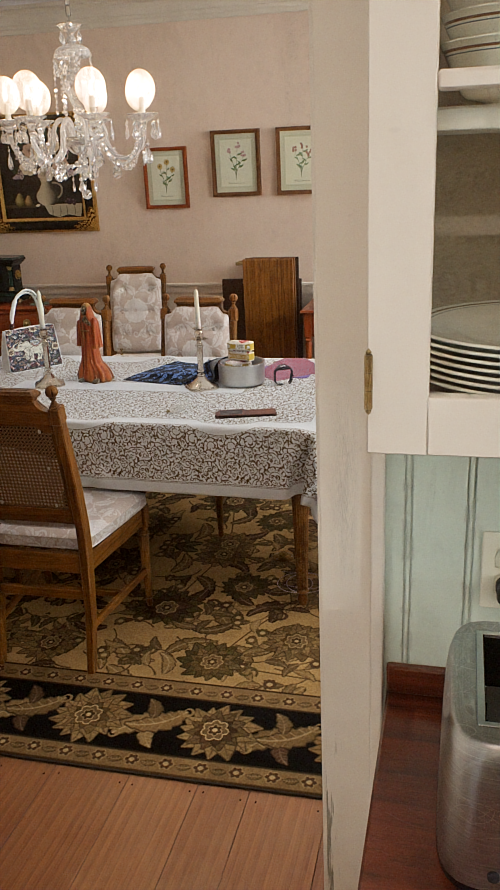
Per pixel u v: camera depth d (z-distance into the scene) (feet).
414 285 2.359
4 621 9.653
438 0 2.113
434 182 2.264
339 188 3.306
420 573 3.841
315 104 3.224
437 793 3.328
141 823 7.307
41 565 9.320
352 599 3.907
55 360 12.920
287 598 10.807
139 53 16.295
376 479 3.644
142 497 10.254
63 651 9.868
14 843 7.155
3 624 9.635
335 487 3.738
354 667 4.028
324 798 4.402
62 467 8.686
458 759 2.801
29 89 9.884
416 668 3.956
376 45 2.179
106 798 7.610
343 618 3.952
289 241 16.821
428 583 3.848
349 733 4.163
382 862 3.077
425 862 3.068
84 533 8.993
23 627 10.412
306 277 16.981
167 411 10.272
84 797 7.634
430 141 2.225
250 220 16.865
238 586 11.159
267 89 15.959
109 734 8.408
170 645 9.888
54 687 9.198
